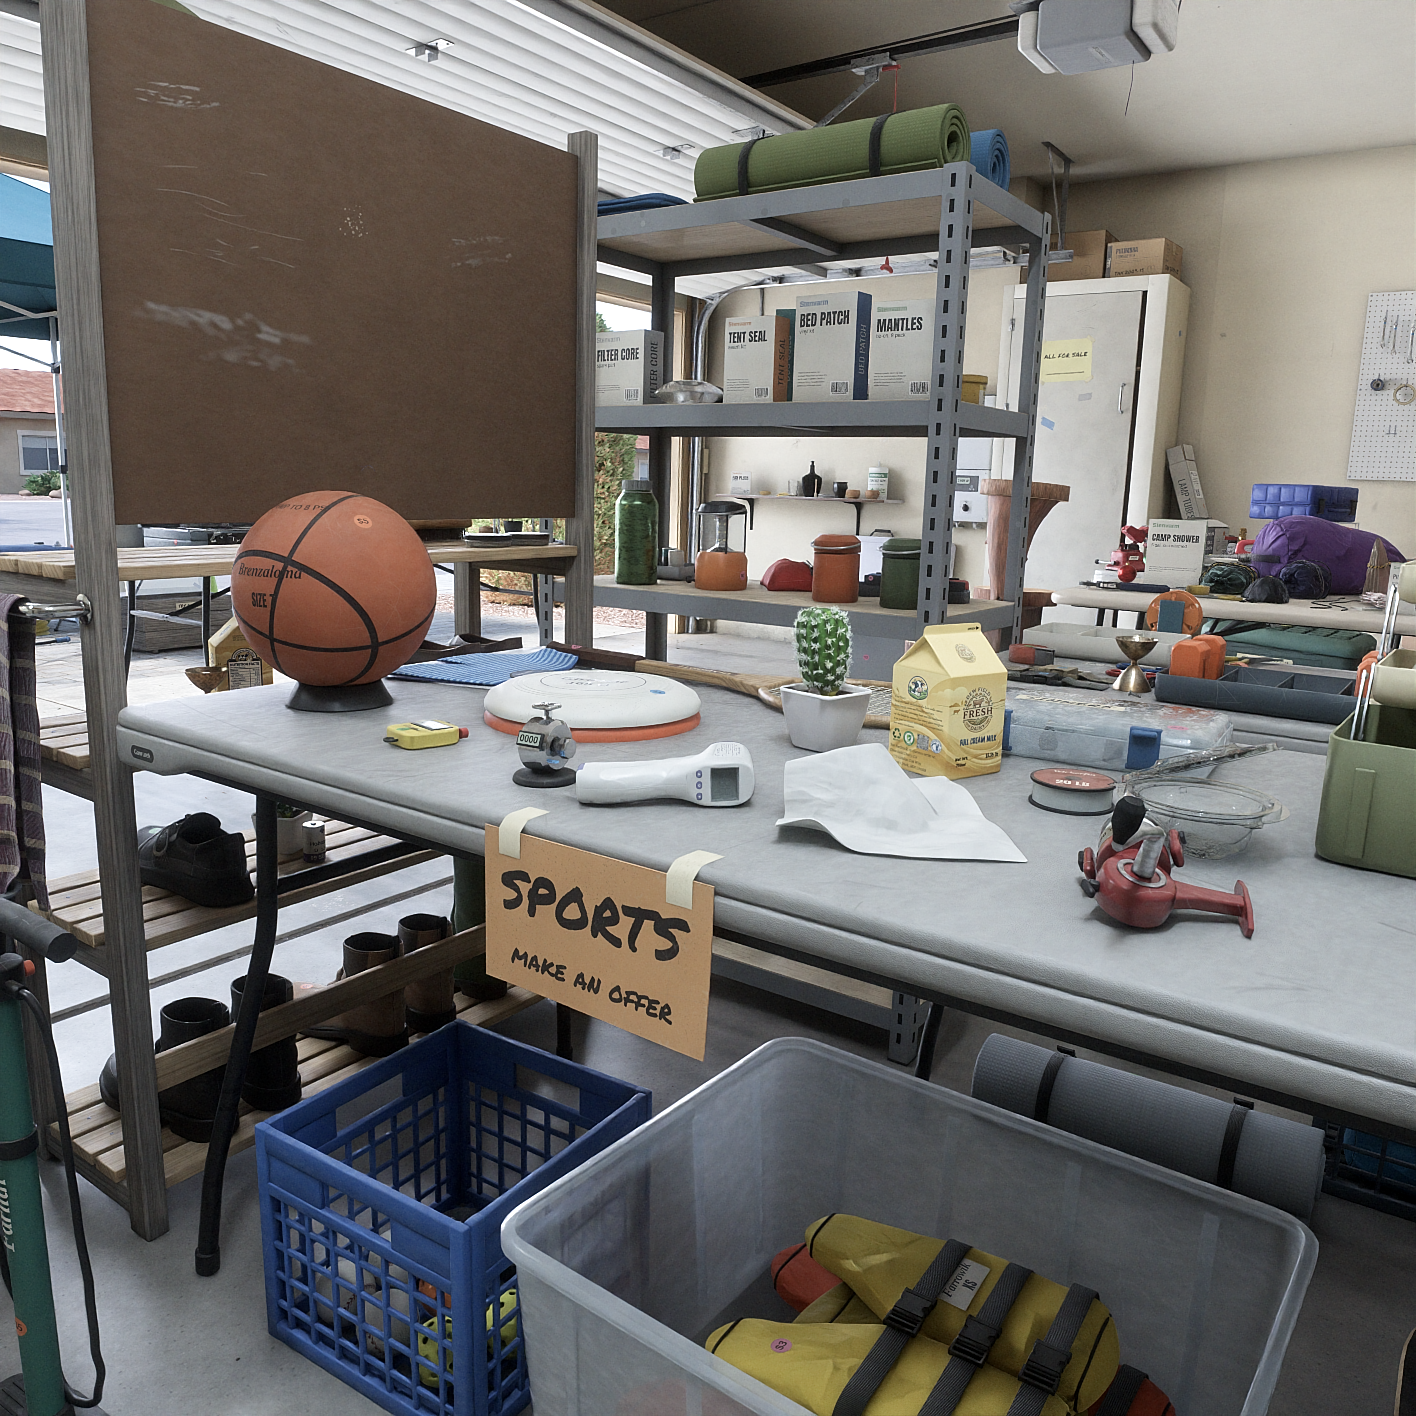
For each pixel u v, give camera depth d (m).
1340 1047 0.588
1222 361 5.972
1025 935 0.714
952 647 1.094
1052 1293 1.162
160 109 1.317
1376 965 0.679
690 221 2.024
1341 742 0.852
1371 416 5.590
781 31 4.295
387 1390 1.223
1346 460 5.702
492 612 8.557
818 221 2.094
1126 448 5.846
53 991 2.190
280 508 1.285
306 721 1.268
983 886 0.801
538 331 1.873
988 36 3.547
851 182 1.835
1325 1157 1.579
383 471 1.654
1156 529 3.494
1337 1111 0.606
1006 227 2.086
